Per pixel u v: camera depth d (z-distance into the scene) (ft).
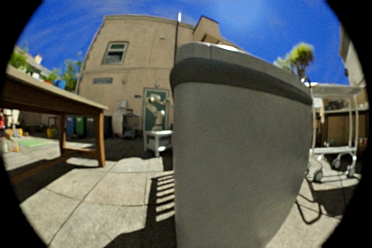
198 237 0.258
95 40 8.650
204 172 0.270
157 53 12.304
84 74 8.580
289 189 0.317
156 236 0.813
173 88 0.332
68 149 2.138
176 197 0.297
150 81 11.979
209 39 11.603
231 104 0.284
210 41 12.002
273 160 0.299
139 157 4.264
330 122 1.691
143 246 0.598
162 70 12.557
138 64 11.387
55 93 0.809
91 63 8.874
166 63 12.768
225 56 0.290
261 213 0.292
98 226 0.646
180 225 0.276
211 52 0.287
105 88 9.881
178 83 0.292
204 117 0.275
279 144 0.304
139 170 2.972
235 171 0.280
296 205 0.741
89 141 6.130
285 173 0.310
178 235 0.286
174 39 13.263
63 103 1.106
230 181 0.277
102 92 9.744
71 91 7.880
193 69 0.256
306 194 0.804
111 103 10.207
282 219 0.320
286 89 0.295
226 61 0.289
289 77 0.331
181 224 0.273
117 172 2.584
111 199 1.377
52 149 2.445
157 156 4.413
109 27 9.271
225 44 17.423
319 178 0.847
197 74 0.260
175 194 0.305
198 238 0.258
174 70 0.284
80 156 2.993
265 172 0.294
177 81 0.289
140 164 3.482
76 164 2.232
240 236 0.278
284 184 0.310
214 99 0.279
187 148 0.274
